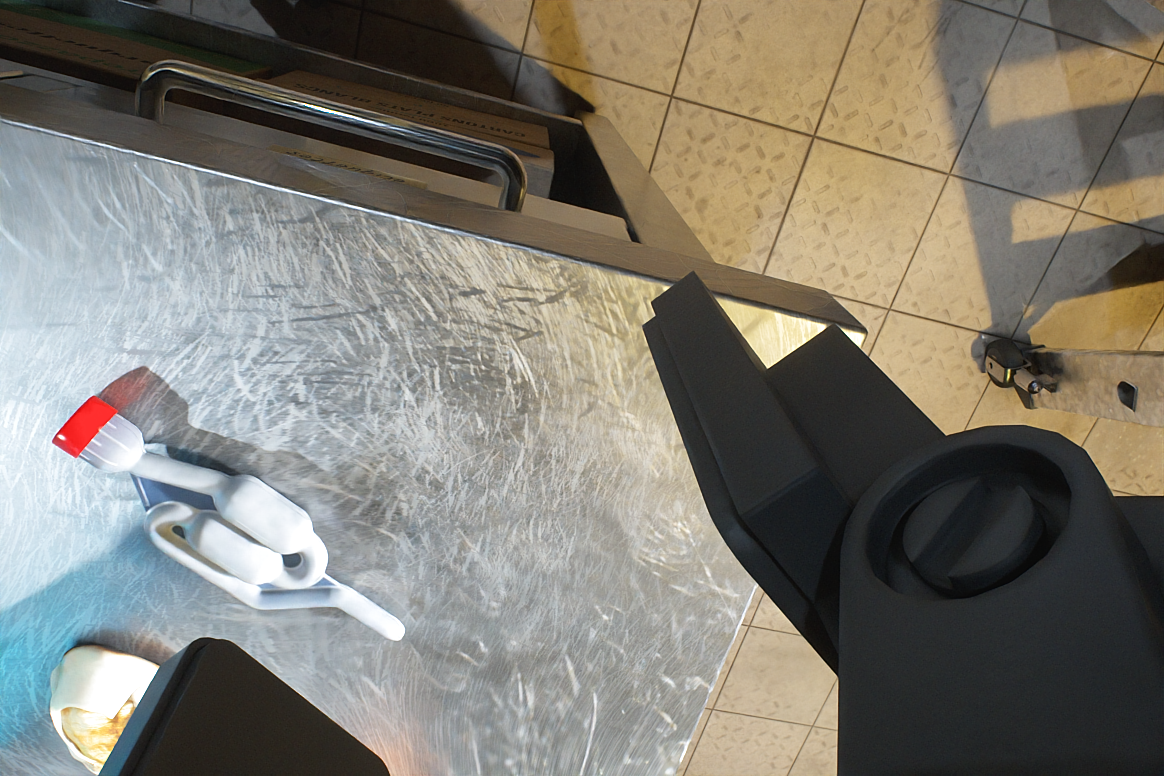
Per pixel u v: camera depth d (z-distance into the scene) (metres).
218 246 0.297
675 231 0.516
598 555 0.361
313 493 0.341
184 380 0.317
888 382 0.059
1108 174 1.212
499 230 0.311
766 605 1.517
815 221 1.221
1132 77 1.157
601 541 0.358
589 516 0.352
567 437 0.336
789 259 1.243
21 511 0.338
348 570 0.358
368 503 0.344
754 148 1.173
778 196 1.203
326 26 1.082
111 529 0.344
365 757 0.102
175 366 0.315
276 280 0.303
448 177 0.504
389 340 0.315
